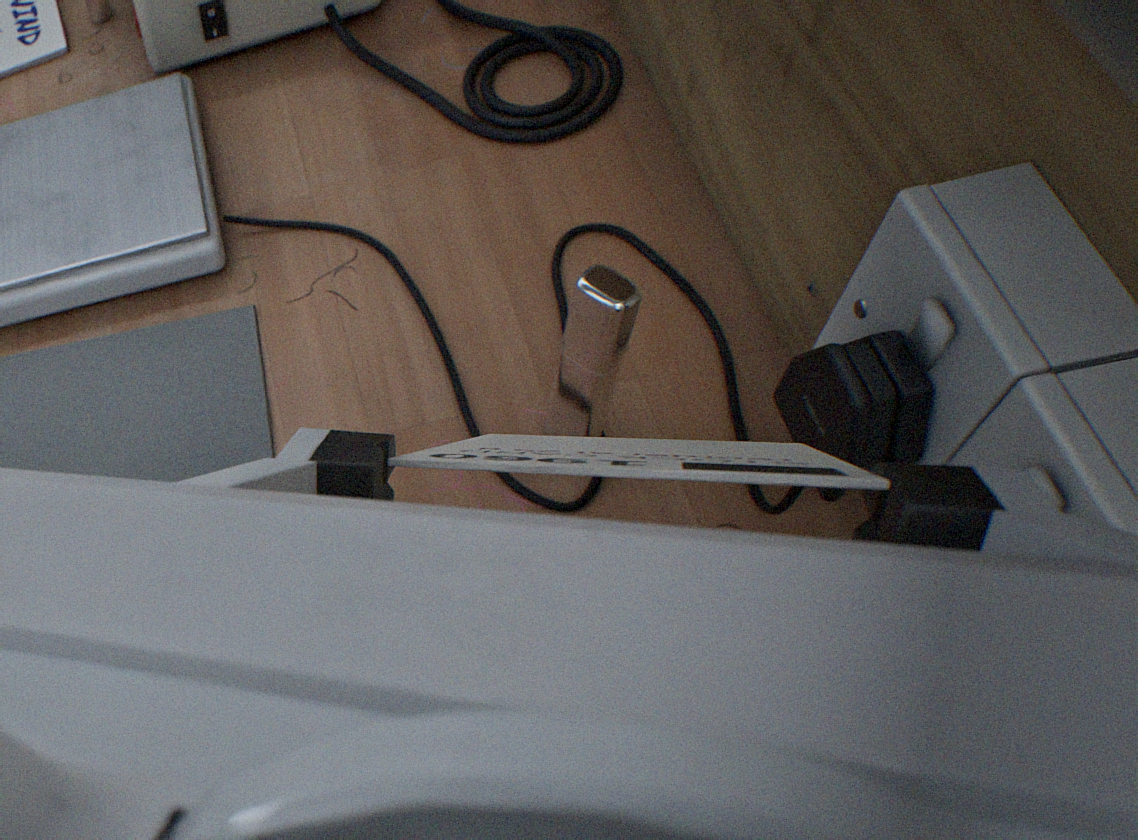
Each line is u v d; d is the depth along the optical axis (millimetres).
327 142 602
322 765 54
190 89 617
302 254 570
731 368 465
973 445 297
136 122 606
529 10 605
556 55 583
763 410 456
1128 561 99
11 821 58
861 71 372
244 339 551
